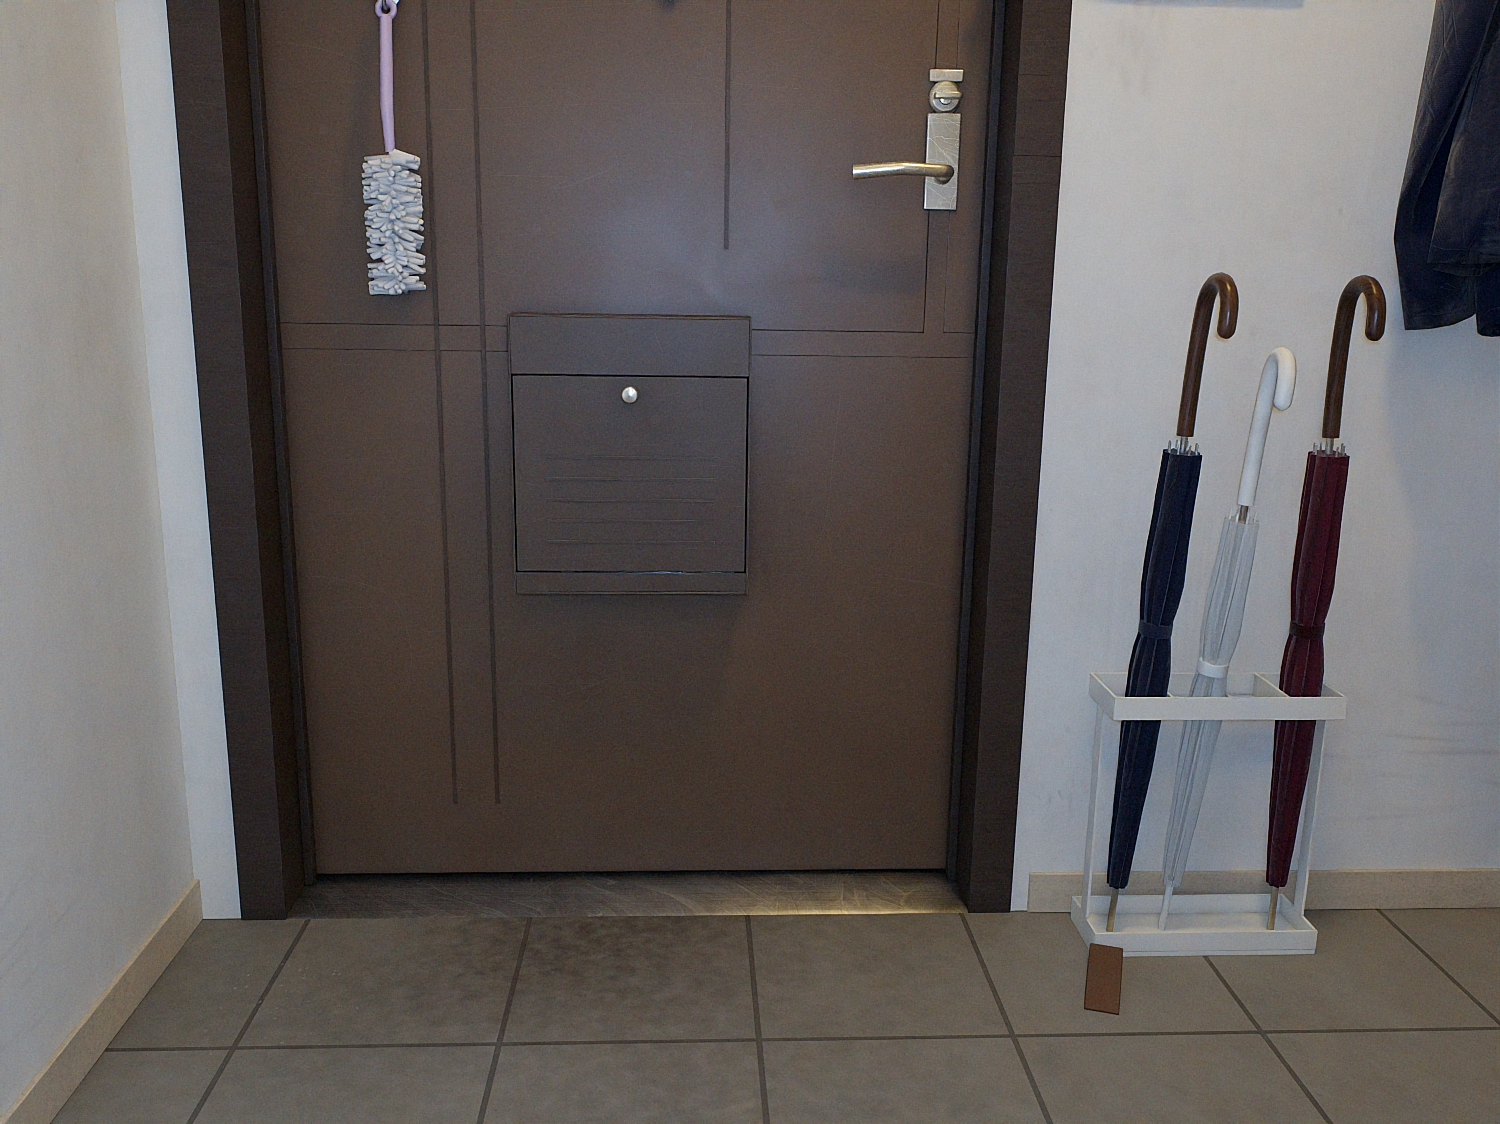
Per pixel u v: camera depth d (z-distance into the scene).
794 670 1.813
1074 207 1.583
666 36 1.612
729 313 1.695
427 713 1.799
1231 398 1.648
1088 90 1.552
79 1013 1.400
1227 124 1.570
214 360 1.565
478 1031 1.493
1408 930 1.763
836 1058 1.454
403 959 1.645
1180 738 1.753
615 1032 1.496
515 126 1.627
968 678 1.796
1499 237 1.424
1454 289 1.548
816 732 1.836
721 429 1.655
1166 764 1.760
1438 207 1.492
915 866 1.892
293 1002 1.545
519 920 1.748
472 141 1.629
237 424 1.584
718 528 1.685
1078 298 1.609
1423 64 1.566
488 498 1.733
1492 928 1.772
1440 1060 1.470
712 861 1.873
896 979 1.618
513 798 1.834
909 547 1.780
